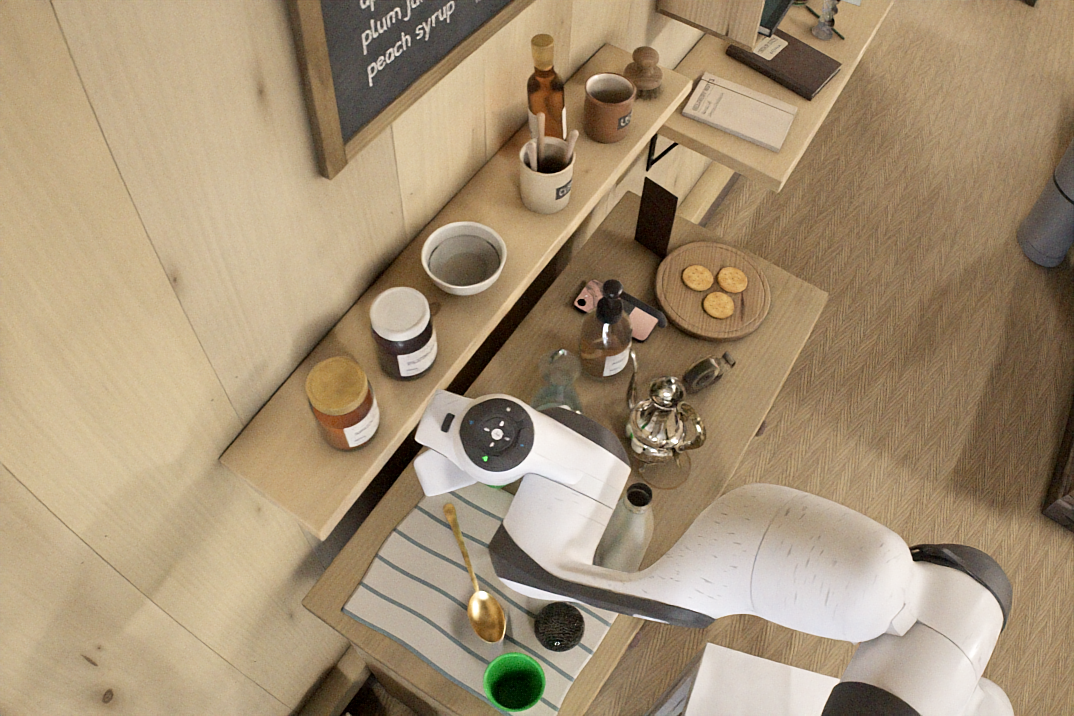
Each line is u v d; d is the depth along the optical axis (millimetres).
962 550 668
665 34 1674
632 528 1171
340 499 1002
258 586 1294
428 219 1214
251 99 771
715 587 701
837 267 2757
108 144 640
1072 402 2502
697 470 1436
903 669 606
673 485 1421
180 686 1203
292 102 828
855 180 2966
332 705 1764
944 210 2914
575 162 1281
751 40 1482
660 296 1593
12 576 756
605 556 1268
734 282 1606
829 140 3068
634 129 1321
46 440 731
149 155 690
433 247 1155
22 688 836
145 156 686
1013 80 3365
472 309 1142
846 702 613
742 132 1706
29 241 610
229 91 739
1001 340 2626
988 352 2600
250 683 1442
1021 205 2954
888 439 2434
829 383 2529
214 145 759
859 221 2865
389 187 1079
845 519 654
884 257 2787
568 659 1269
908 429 2452
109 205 676
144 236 735
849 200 2914
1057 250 2722
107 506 863
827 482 2363
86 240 670
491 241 1160
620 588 769
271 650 1458
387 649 1271
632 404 1421
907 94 3243
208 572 1132
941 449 2418
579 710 1230
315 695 1773
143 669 1080
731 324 1565
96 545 872
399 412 1062
